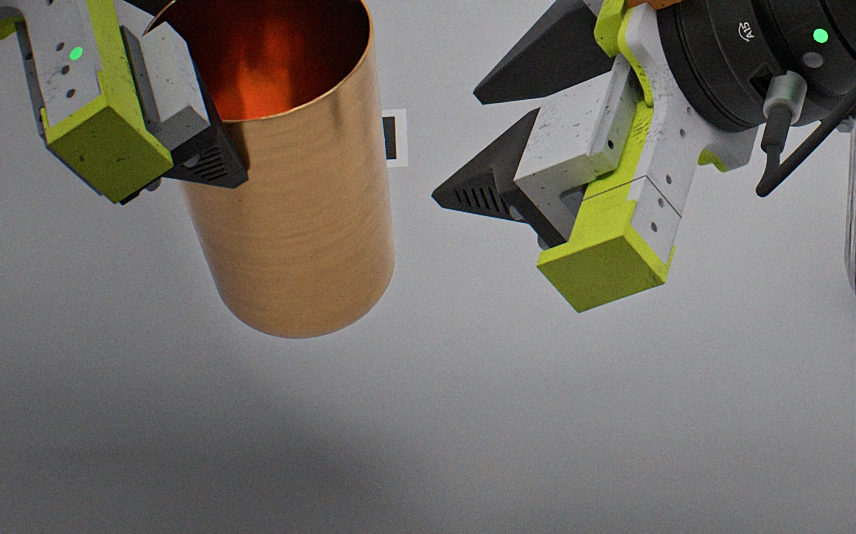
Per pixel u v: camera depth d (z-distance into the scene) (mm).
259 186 796
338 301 842
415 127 1147
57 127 682
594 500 966
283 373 1017
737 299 1059
